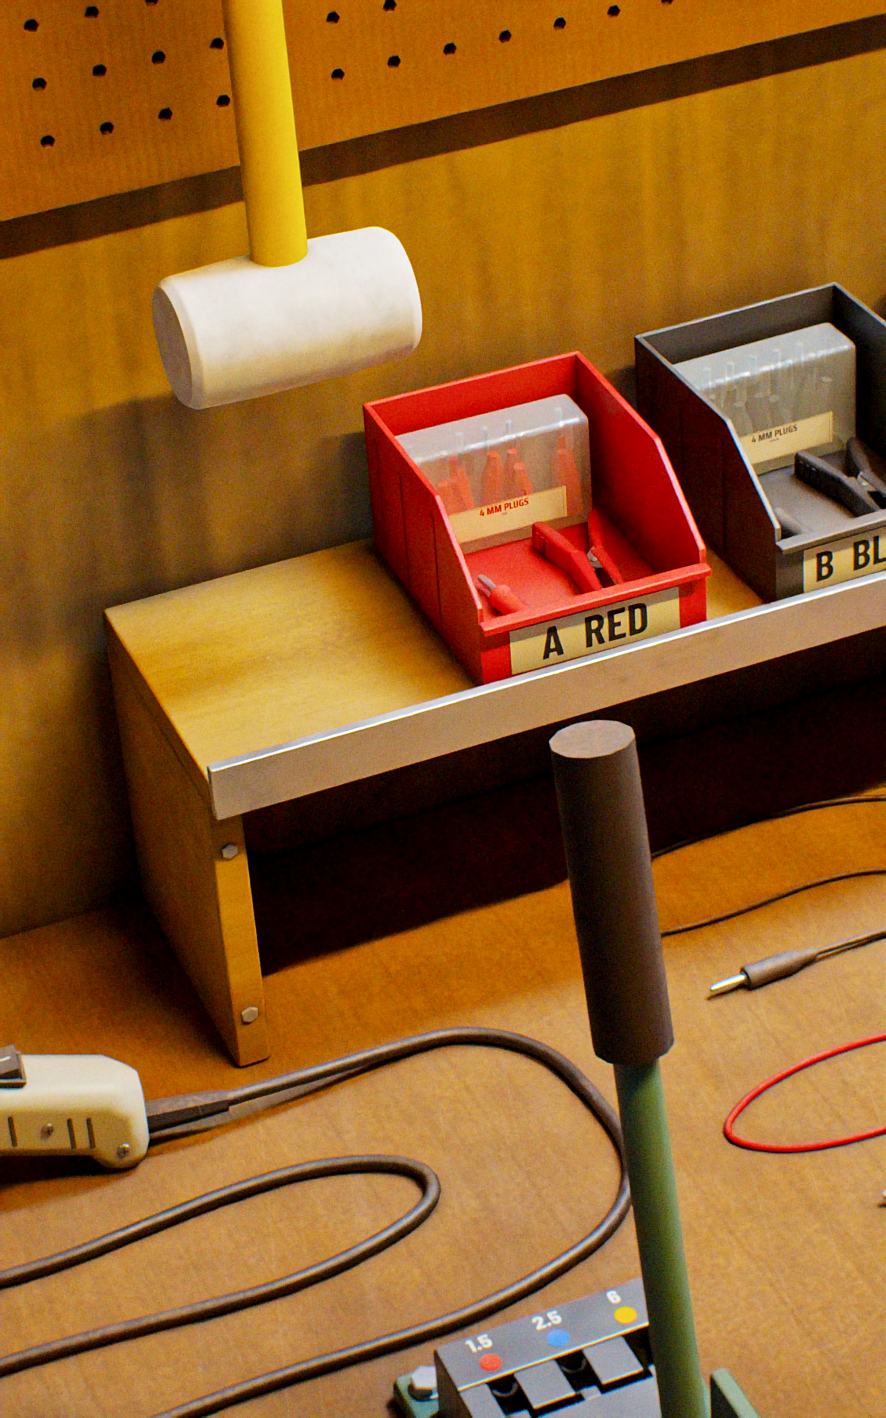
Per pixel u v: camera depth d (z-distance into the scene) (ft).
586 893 3.439
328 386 4.889
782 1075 4.724
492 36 4.632
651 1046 3.500
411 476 4.716
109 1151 4.625
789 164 5.003
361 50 4.567
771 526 4.696
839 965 4.932
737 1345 4.305
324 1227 4.545
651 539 4.832
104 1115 4.590
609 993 3.477
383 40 4.572
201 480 4.885
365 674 4.712
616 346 5.046
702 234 5.006
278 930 5.100
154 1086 4.816
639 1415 4.016
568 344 5.011
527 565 4.898
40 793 5.049
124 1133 4.615
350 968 5.010
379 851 5.250
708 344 5.035
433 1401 4.209
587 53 4.702
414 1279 4.449
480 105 4.678
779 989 4.896
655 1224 3.598
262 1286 4.427
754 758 5.385
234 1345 4.371
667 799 5.309
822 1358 4.275
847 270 5.139
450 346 4.934
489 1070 4.792
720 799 5.299
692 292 5.050
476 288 4.902
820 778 5.326
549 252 4.919
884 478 5.030
